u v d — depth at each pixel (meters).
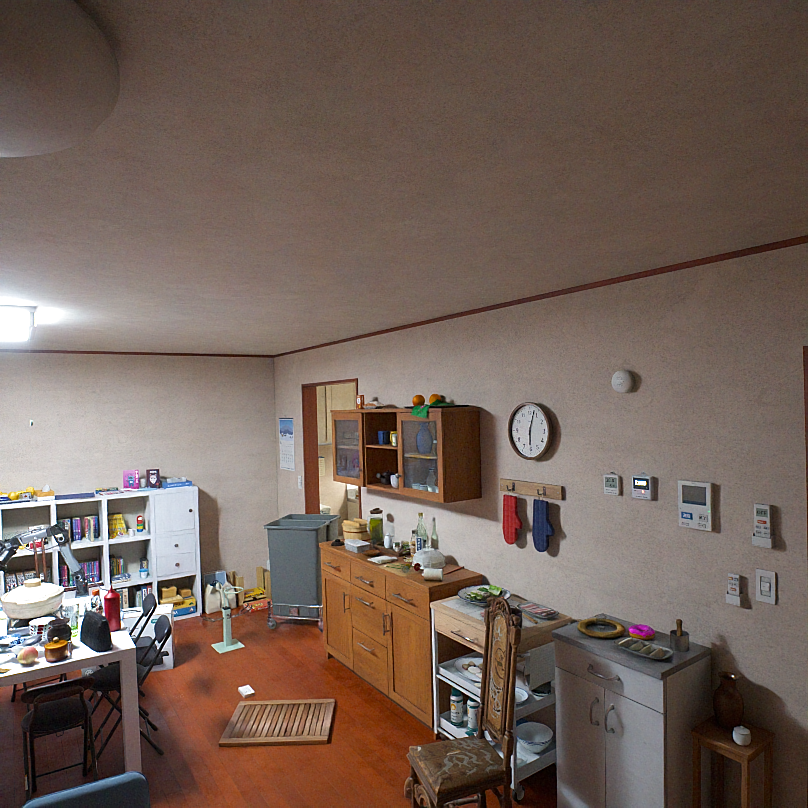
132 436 5.238
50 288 2.492
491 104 1.061
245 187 1.430
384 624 3.495
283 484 5.872
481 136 1.190
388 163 1.314
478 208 1.638
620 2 0.786
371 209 1.622
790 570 2.043
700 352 2.305
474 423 3.375
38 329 3.676
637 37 0.866
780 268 2.050
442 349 3.682
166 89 0.974
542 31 0.849
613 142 1.230
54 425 4.891
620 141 1.225
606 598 2.699
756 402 2.131
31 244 1.836
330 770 2.936
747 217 1.765
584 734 2.387
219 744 3.159
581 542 2.814
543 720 3.037
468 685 2.888
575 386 2.825
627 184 1.476
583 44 0.882
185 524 5.191
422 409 3.373
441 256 2.165
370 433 4.000
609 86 1.005
